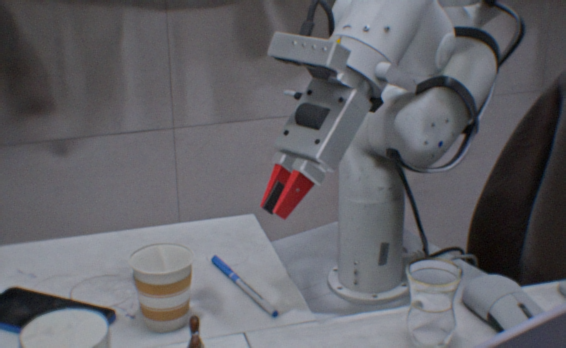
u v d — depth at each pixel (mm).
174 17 1662
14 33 1594
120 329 962
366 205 1266
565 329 576
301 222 1899
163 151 1755
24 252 1126
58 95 1657
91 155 1717
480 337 942
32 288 1044
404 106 1177
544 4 1864
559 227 1392
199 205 1819
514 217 1462
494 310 949
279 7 1710
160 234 1168
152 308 940
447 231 2010
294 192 898
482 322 969
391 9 910
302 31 899
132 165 1748
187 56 1696
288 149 915
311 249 1470
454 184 1968
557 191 1377
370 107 916
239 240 1151
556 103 1401
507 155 1443
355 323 969
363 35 905
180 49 1688
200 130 1759
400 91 1211
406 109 1172
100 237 1162
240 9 1691
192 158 1776
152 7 1644
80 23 1619
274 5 1706
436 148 1182
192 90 1724
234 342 938
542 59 1911
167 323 950
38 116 1661
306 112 907
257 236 1161
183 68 1703
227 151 1791
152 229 1182
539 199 1418
